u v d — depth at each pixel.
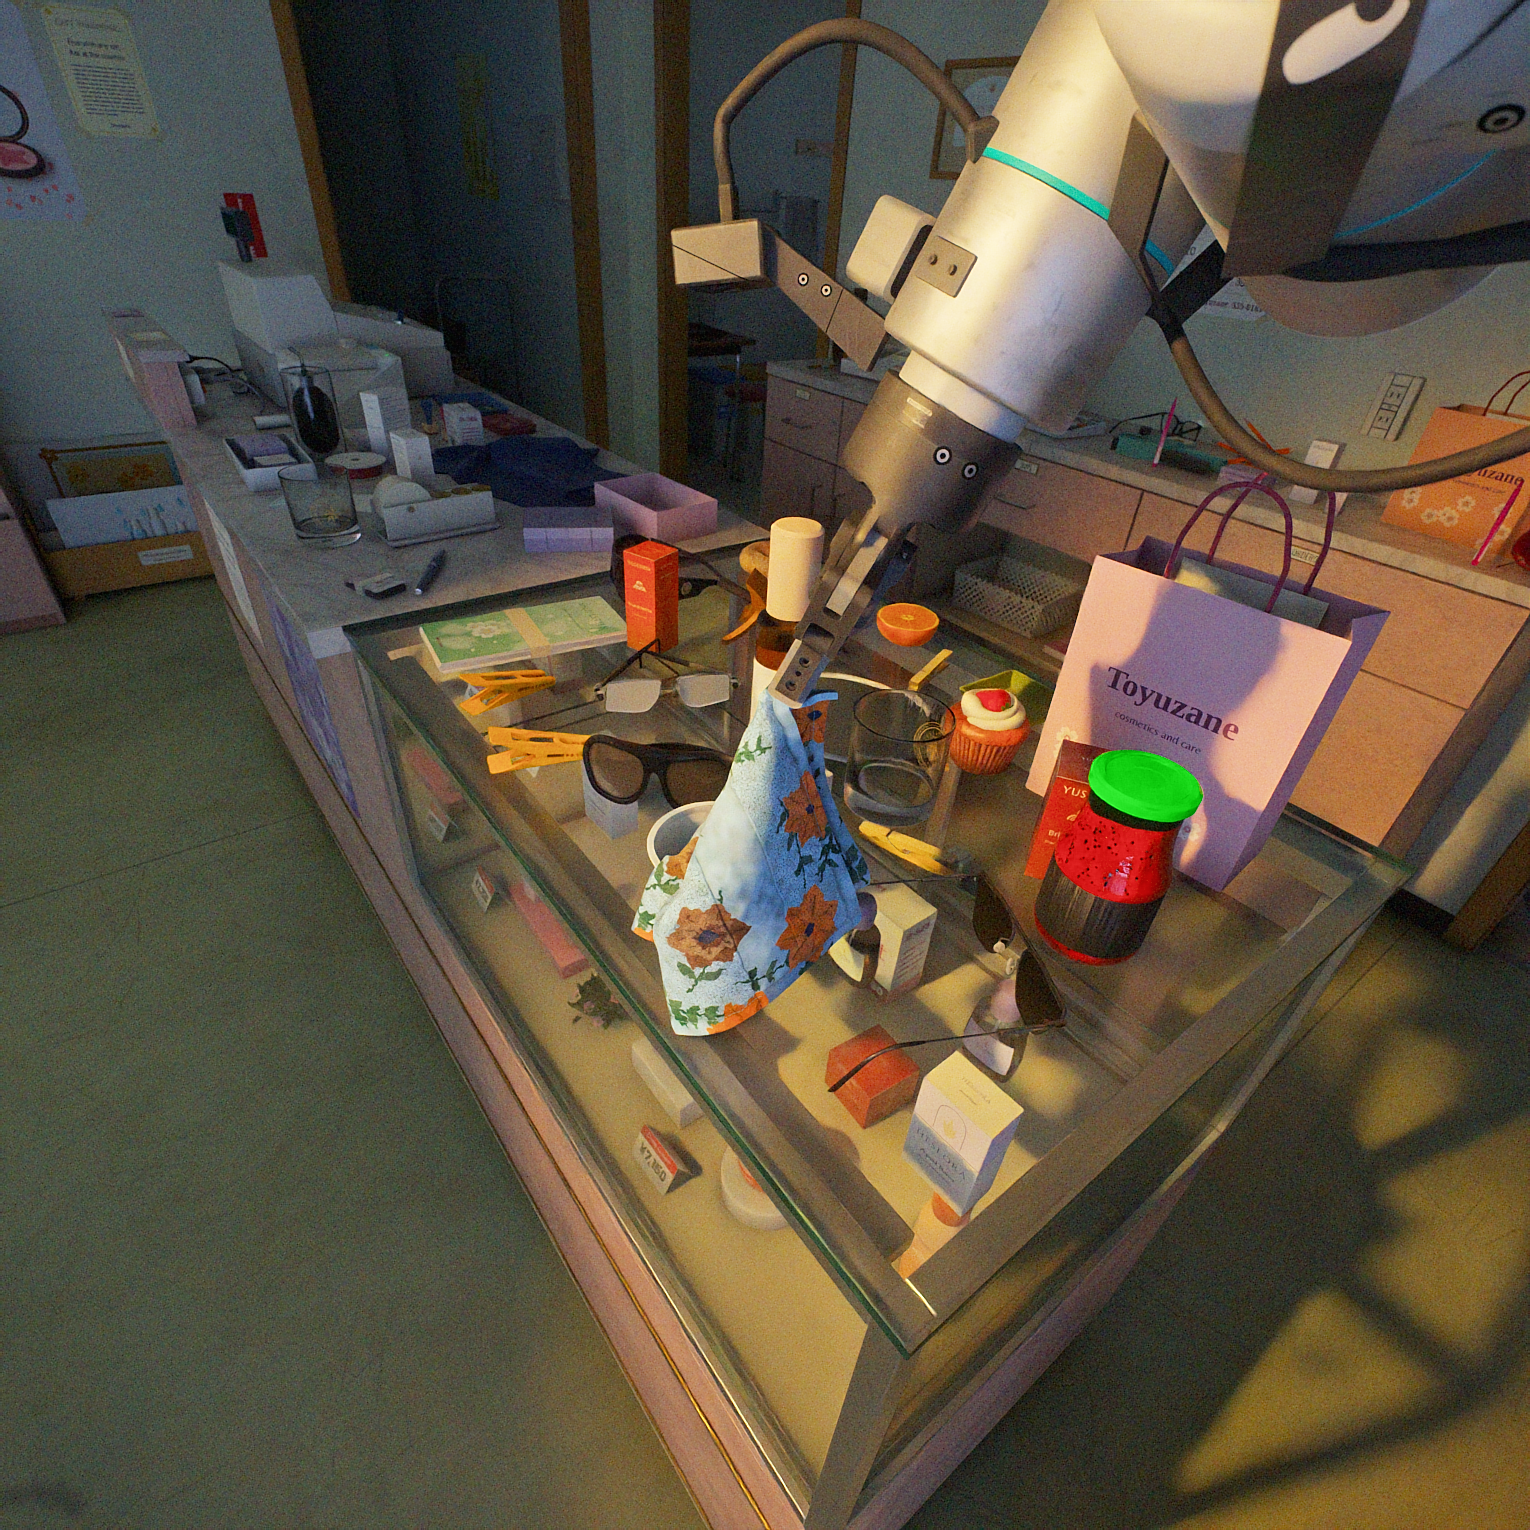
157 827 2.016
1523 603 1.338
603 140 3.374
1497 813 1.804
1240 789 0.618
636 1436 1.100
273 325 1.615
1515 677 1.587
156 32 2.511
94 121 2.523
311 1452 1.067
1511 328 1.550
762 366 5.074
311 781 1.886
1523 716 1.717
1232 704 0.600
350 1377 1.135
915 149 2.400
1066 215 0.315
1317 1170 1.464
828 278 0.375
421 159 4.999
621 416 4.007
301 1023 1.590
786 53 0.344
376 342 1.732
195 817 2.054
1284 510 0.531
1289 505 1.625
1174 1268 1.315
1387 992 1.813
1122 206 0.301
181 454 1.417
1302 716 0.569
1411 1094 1.604
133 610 2.924
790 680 0.464
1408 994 1.812
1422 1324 1.268
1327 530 0.584
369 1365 1.147
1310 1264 1.332
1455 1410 1.178
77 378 2.784
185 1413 1.092
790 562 0.586
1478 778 1.812
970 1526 1.045
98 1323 1.169
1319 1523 1.067
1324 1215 1.399
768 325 5.140
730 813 0.489
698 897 0.491
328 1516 1.018
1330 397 1.805
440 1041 1.576
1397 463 1.749
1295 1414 1.163
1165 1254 1.332
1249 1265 1.325
